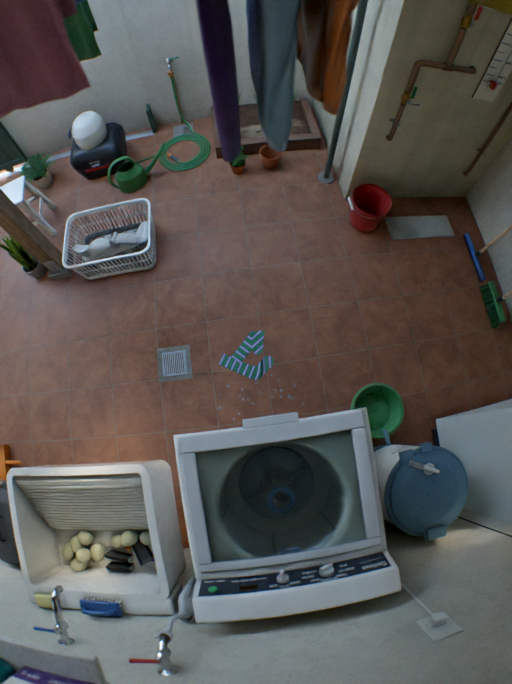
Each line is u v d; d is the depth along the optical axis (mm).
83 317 2116
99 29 1590
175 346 2066
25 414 1944
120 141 2226
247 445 1002
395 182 2174
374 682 488
